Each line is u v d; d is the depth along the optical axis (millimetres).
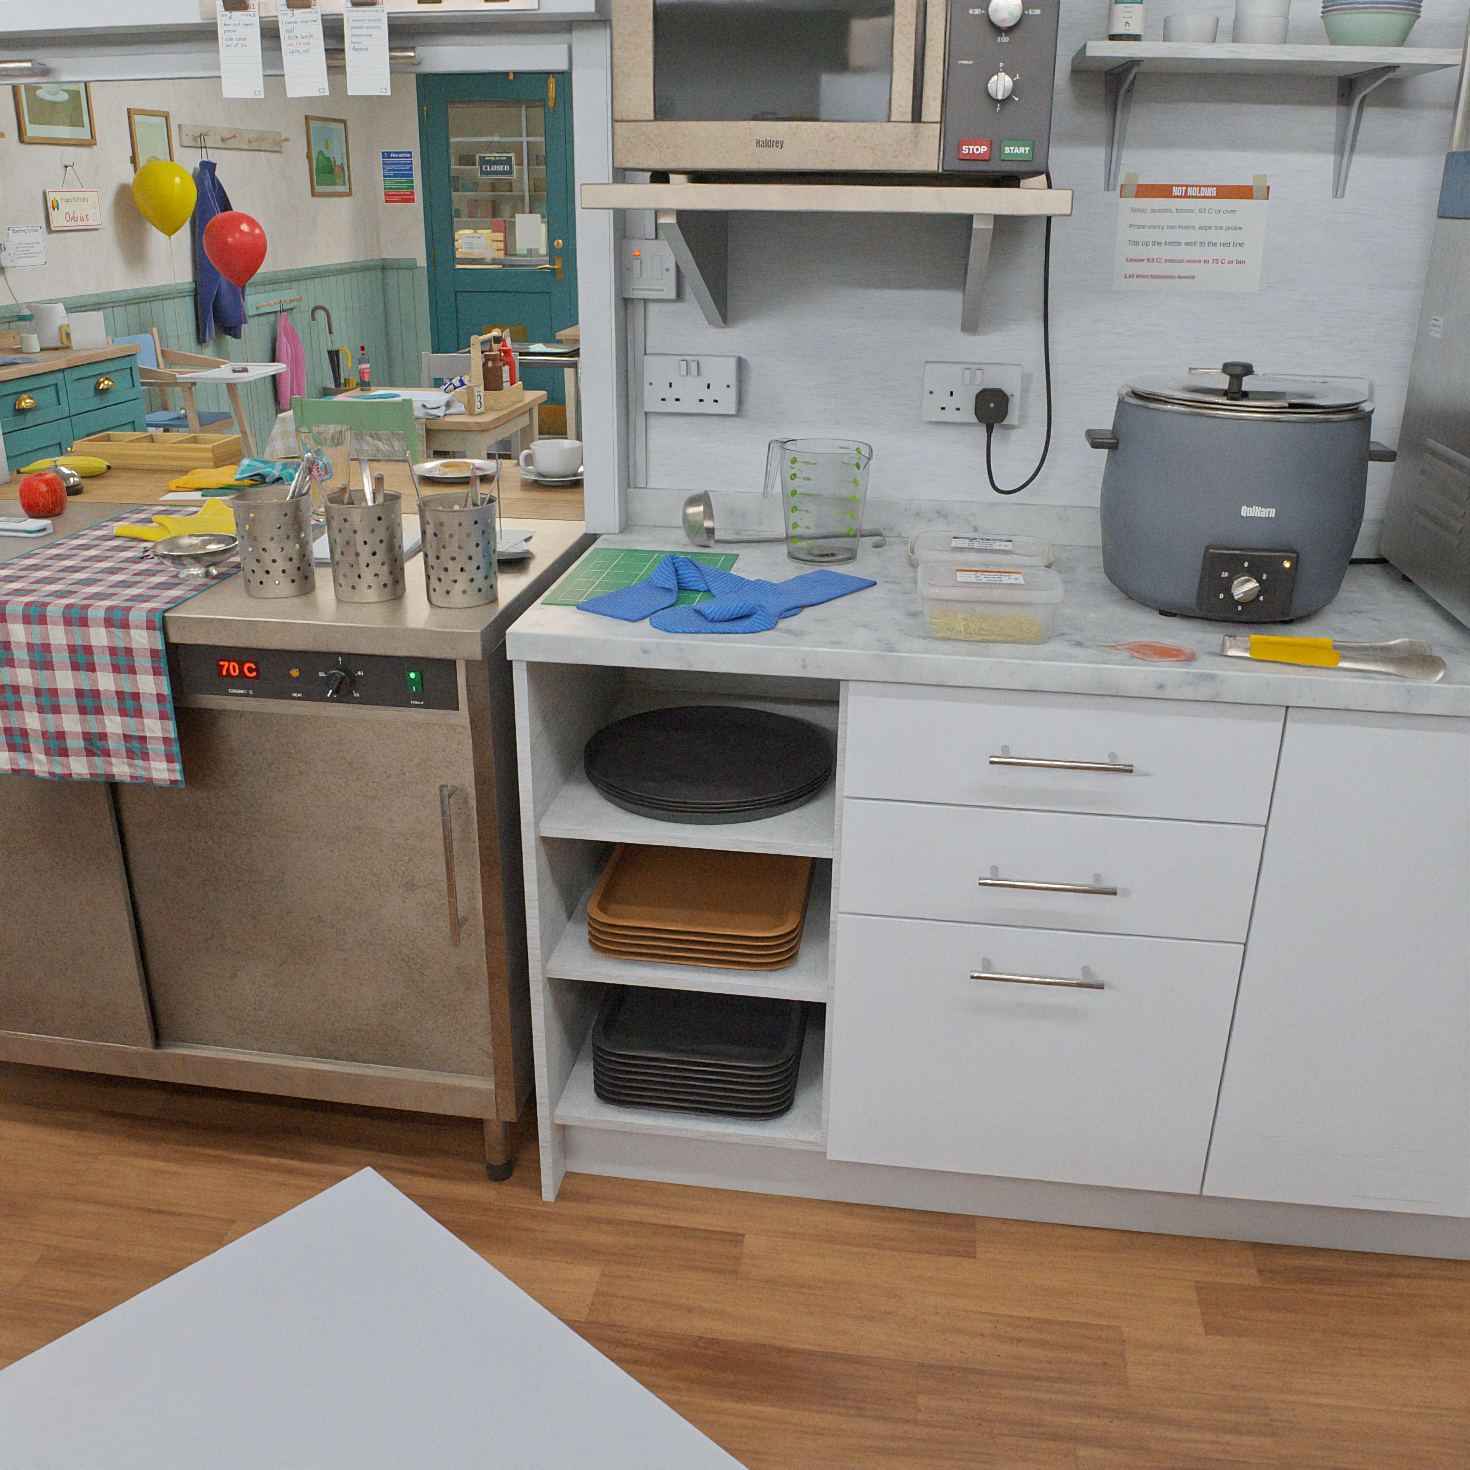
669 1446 636
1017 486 2098
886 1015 1804
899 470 2116
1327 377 1946
